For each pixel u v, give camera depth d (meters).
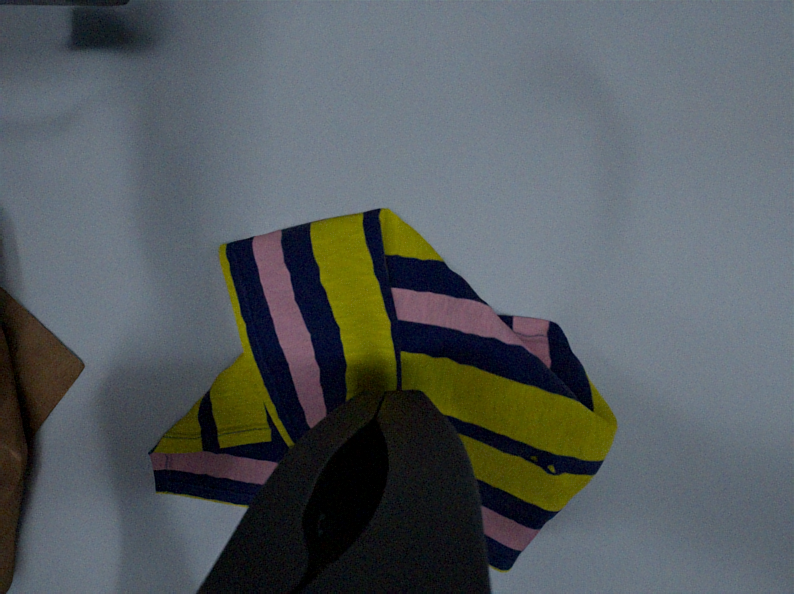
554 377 0.141
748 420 0.153
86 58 0.170
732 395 0.152
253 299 0.167
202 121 0.167
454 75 0.148
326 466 0.095
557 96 0.144
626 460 0.163
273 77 0.159
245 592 0.065
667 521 0.165
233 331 0.181
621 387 0.158
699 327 0.150
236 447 0.191
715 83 0.135
